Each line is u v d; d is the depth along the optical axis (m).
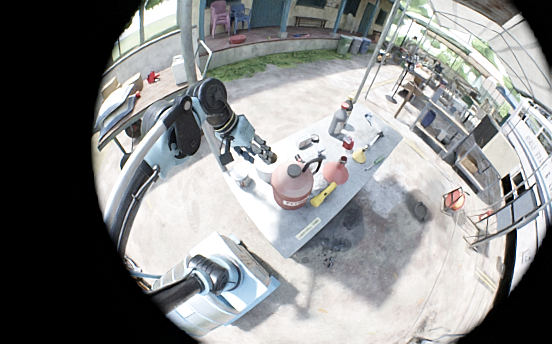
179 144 0.156
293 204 0.613
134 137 1.079
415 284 1.060
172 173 1.168
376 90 3.490
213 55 2.392
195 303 0.263
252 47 2.986
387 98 3.331
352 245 1.289
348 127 1.162
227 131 0.305
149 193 0.903
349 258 1.199
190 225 0.960
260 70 2.850
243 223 1.170
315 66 3.525
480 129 1.995
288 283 0.940
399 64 6.127
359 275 1.100
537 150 1.513
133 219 0.081
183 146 0.164
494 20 0.362
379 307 0.882
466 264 1.212
